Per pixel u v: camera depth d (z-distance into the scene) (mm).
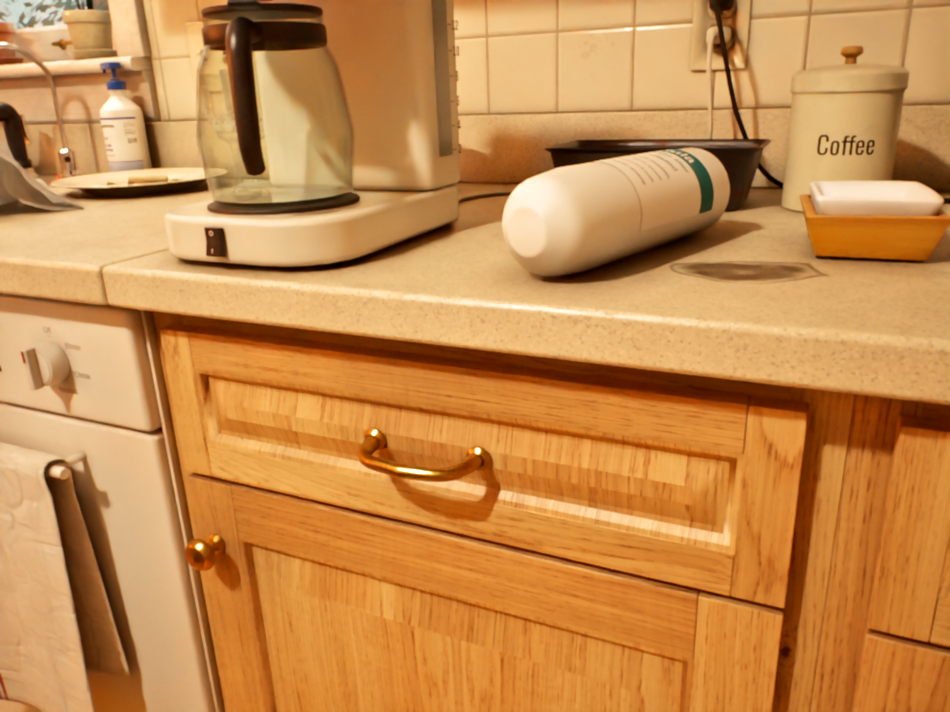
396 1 680
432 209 737
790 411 480
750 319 453
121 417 765
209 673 867
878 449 483
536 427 569
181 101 1371
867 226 566
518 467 583
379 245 657
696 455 525
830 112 756
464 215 867
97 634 884
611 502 564
